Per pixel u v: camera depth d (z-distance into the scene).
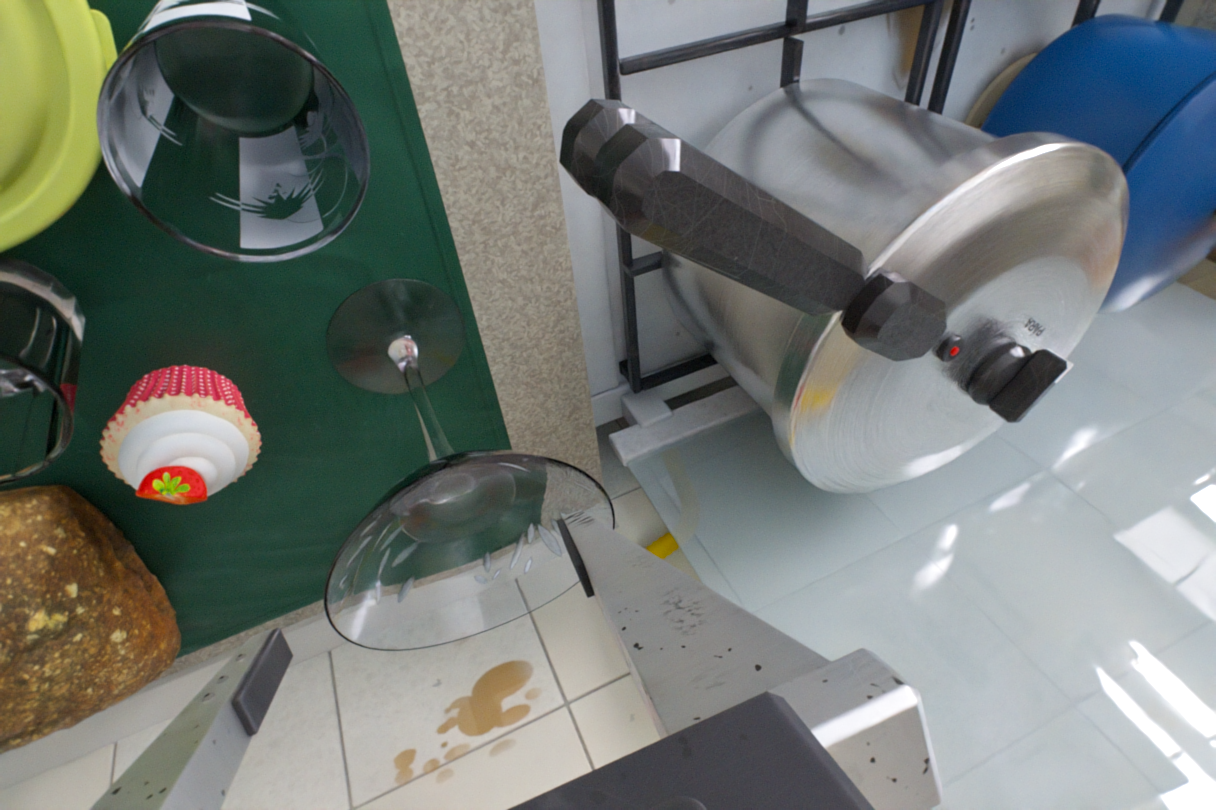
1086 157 0.305
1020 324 0.344
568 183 0.429
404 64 0.305
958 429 0.390
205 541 0.424
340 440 0.420
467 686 0.473
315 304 0.357
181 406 0.319
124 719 0.470
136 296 0.317
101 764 0.455
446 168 0.343
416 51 0.304
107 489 0.373
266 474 0.412
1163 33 0.444
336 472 0.434
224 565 0.443
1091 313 0.378
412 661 0.490
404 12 0.293
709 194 0.217
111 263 0.304
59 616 0.330
